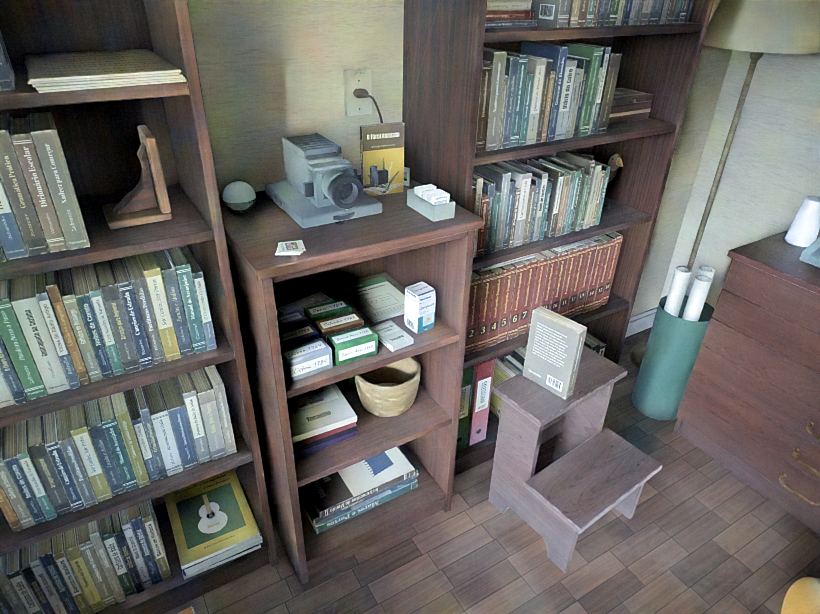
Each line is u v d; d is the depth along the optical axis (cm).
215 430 139.6
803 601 133.8
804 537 182.8
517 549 176.7
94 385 117.1
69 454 122.2
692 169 246.5
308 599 161.4
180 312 121.3
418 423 164.1
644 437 220.4
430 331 151.6
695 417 210.1
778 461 186.2
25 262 99.2
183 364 123.9
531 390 165.6
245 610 158.2
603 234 180.1
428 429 162.9
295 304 161.6
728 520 187.8
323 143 132.1
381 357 141.1
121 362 119.4
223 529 162.1
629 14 147.6
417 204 136.0
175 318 121.3
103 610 147.3
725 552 177.4
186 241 111.2
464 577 168.2
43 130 93.5
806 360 170.3
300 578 164.1
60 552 132.5
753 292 179.1
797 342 171.3
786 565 174.0
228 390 153.2
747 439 193.9
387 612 158.6
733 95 227.6
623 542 179.7
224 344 130.7
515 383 168.2
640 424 226.7
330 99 147.6
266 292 113.9
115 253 105.3
